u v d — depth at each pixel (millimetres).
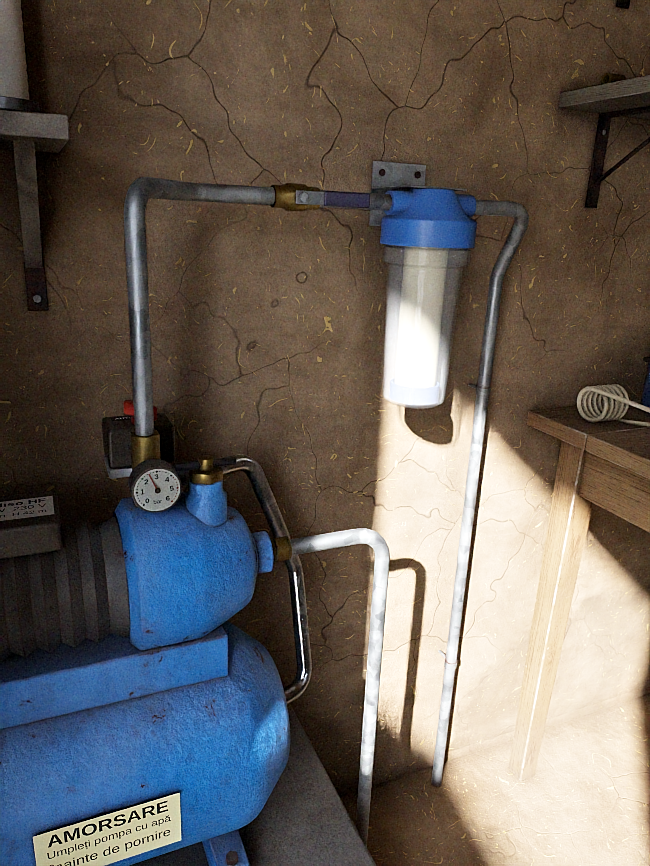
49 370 875
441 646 1327
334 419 1070
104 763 716
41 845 685
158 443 735
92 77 792
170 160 855
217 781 759
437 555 1248
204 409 977
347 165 952
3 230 804
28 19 750
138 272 670
